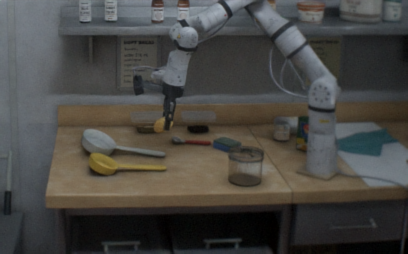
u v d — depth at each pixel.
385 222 2.191
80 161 2.419
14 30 2.790
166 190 2.160
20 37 2.798
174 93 2.268
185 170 2.333
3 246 2.595
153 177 2.270
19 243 2.892
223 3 2.266
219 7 2.263
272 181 2.225
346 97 2.892
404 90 2.896
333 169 2.286
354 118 2.859
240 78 2.861
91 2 2.781
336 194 2.148
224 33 2.544
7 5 2.770
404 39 2.852
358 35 2.842
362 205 2.176
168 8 2.779
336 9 2.802
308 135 2.283
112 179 2.252
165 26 2.537
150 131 2.726
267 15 2.329
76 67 2.829
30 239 2.970
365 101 2.863
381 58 2.865
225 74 2.855
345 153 2.476
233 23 2.616
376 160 2.396
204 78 2.856
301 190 2.146
